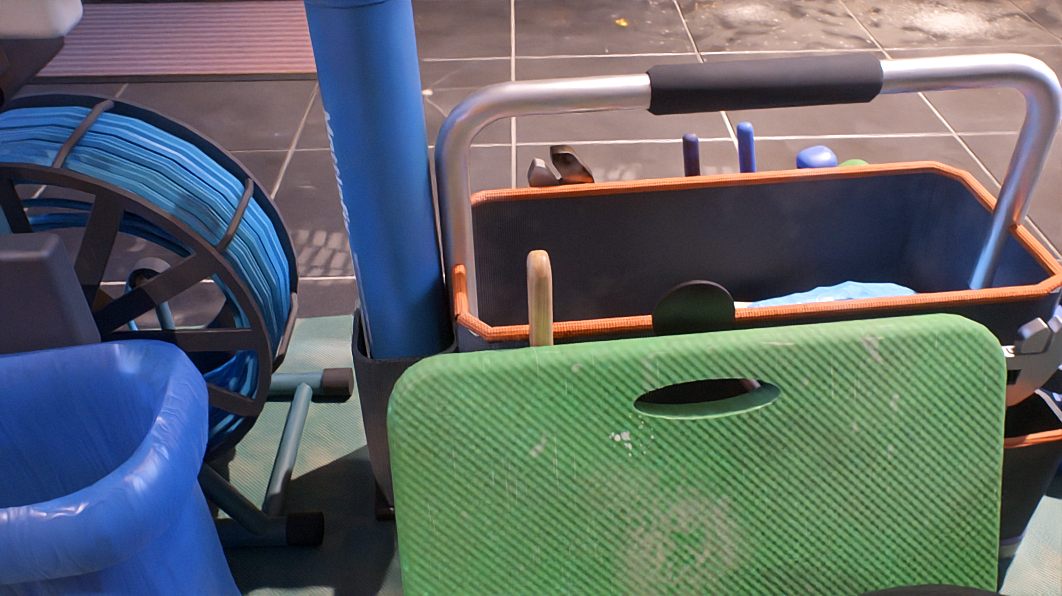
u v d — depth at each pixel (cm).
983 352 54.5
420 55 149.6
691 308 55.1
